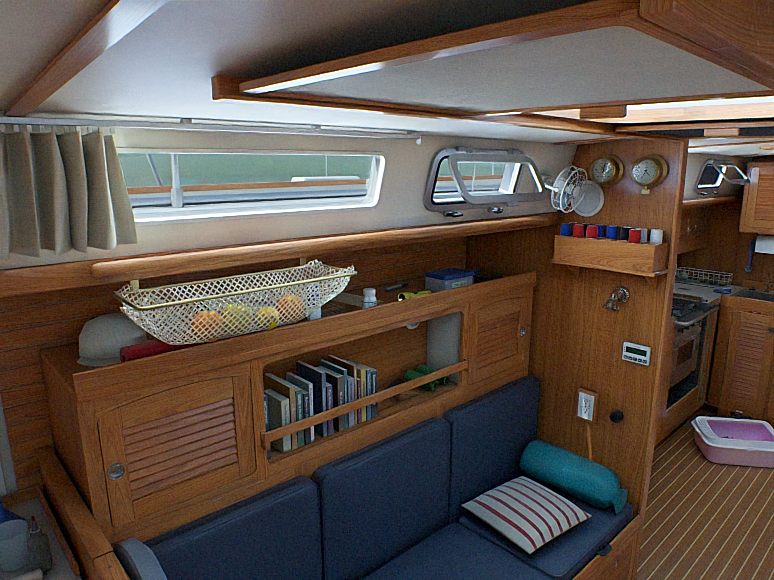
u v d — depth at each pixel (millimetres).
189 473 1487
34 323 1530
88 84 740
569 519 2054
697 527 2749
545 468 2337
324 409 1802
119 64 646
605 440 2363
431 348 2367
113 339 1468
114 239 1021
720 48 408
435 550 1999
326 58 676
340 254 2245
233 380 1526
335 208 1537
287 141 1348
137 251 1211
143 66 663
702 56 475
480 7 497
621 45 465
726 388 3882
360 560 1883
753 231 3867
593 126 1431
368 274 2366
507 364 2458
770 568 2437
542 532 1975
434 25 559
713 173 3632
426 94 798
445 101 882
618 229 2188
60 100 836
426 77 646
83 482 1343
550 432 2570
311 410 1765
